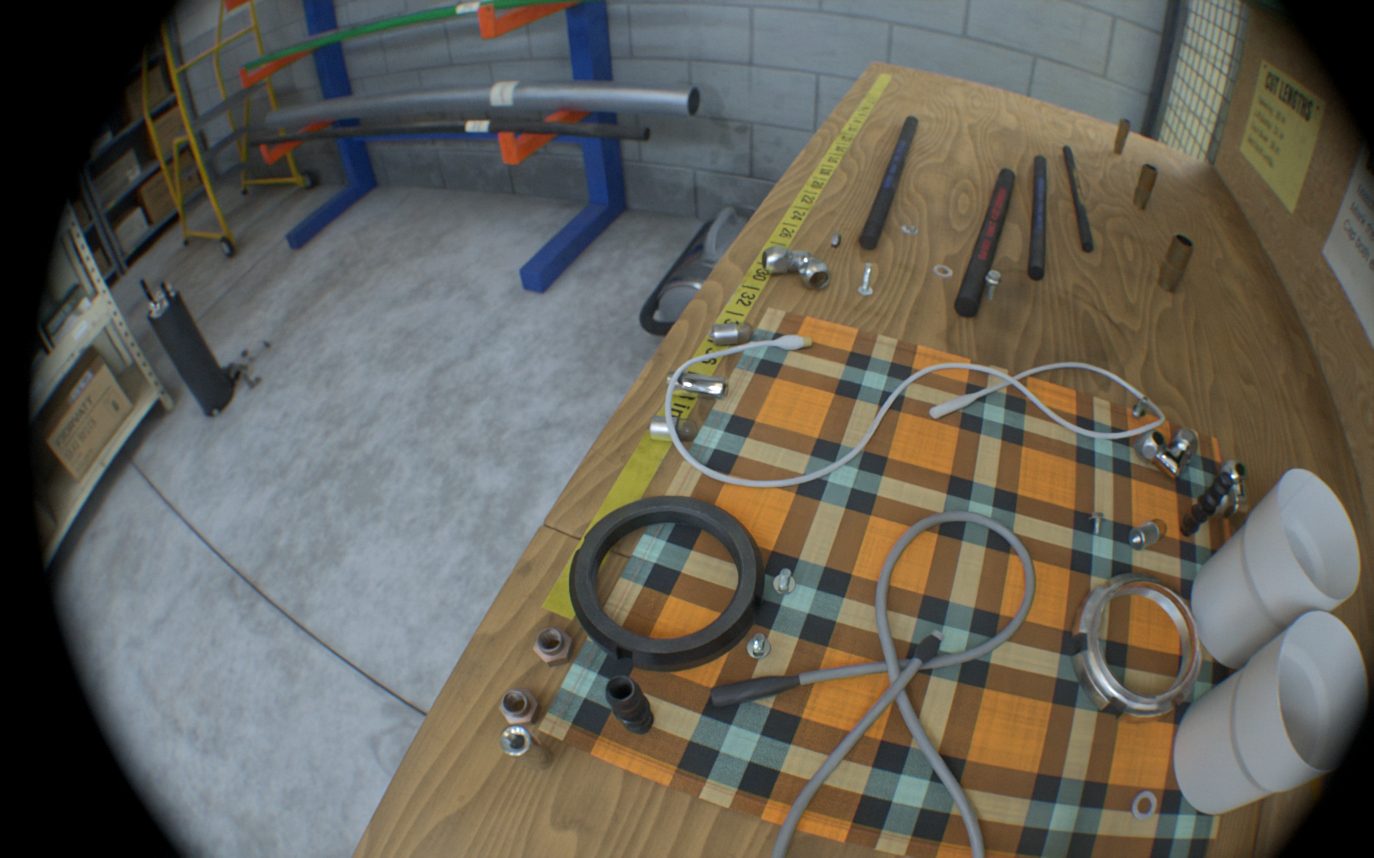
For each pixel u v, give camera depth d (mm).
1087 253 582
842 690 305
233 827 807
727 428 423
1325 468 384
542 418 1595
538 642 312
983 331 492
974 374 455
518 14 1355
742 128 1885
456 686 307
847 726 292
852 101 842
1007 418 426
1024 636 318
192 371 1489
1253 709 195
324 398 1665
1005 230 601
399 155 2450
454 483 1460
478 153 2310
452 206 2394
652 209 2252
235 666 1082
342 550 1323
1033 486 386
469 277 2028
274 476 1467
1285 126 540
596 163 2029
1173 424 419
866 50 1545
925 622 329
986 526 365
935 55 1477
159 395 1583
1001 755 274
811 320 495
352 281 2075
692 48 1719
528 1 1364
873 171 679
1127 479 387
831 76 1648
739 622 317
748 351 472
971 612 331
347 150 2358
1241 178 716
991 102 888
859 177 667
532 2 1364
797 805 260
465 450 1528
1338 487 368
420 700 1095
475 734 289
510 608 341
